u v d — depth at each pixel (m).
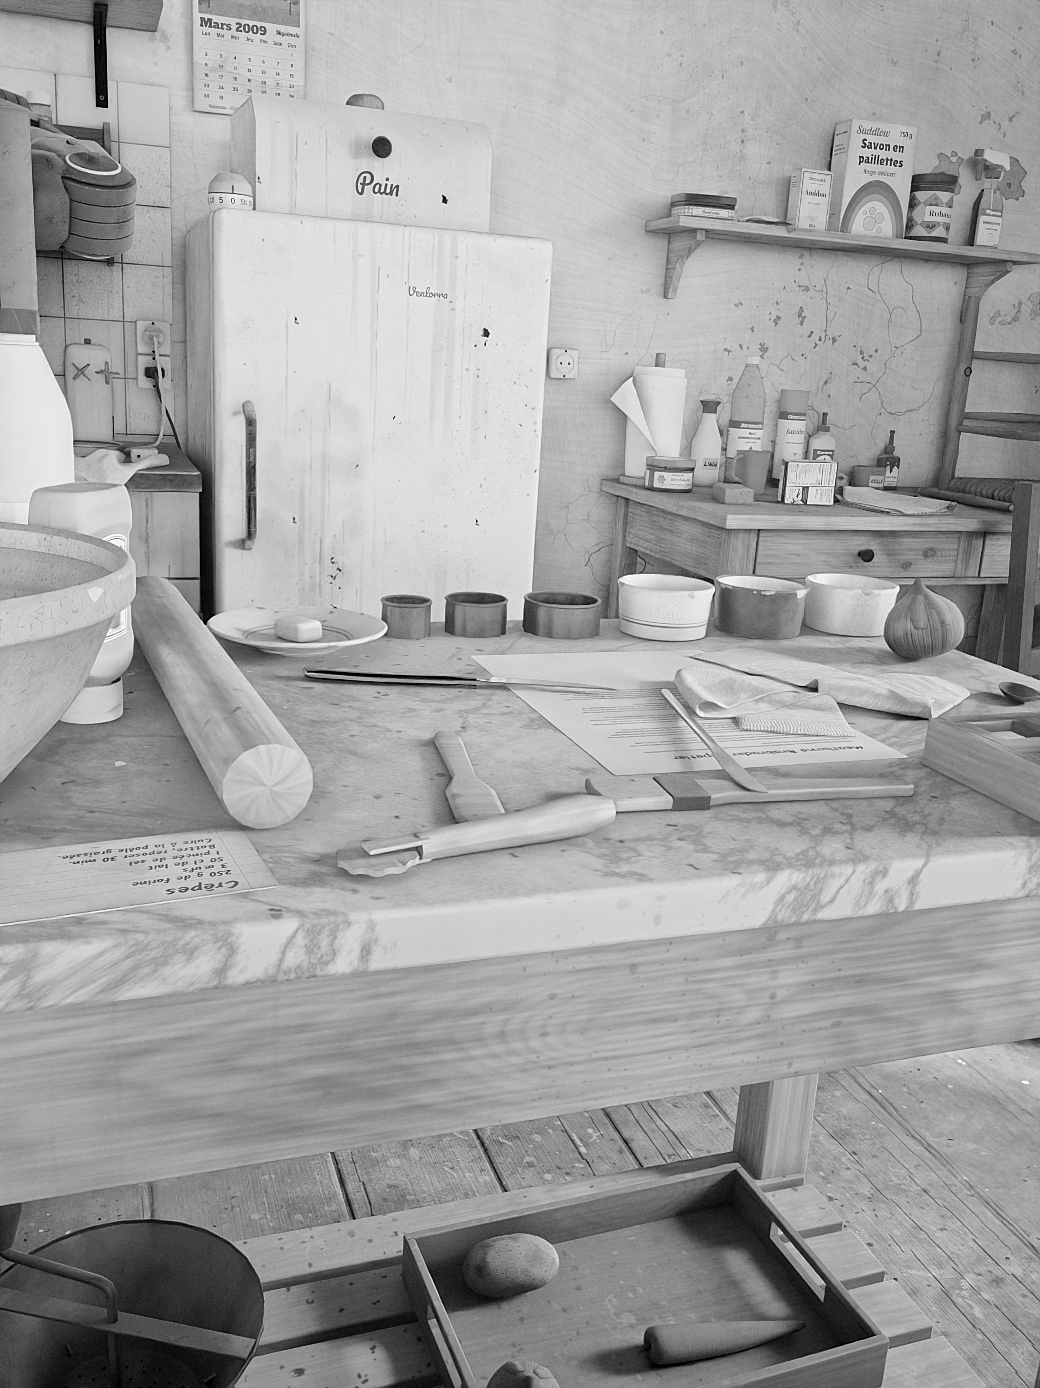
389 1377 1.034
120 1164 0.586
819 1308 1.123
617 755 0.767
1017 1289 1.488
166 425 2.459
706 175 2.699
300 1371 1.035
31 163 1.402
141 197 2.334
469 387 2.027
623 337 2.735
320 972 0.532
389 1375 1.036
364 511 2.024
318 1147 0.620
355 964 0.537
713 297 2.782
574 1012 0.650
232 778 0.599
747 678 0.925
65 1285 0.970
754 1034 0.696
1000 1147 1.763
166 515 1.967
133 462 2.024
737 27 2.633
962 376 2.878
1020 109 2.910
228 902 0.535
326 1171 1.622
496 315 2.010
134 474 1.914
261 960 0.522
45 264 2.310
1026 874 0.657
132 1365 0.968
